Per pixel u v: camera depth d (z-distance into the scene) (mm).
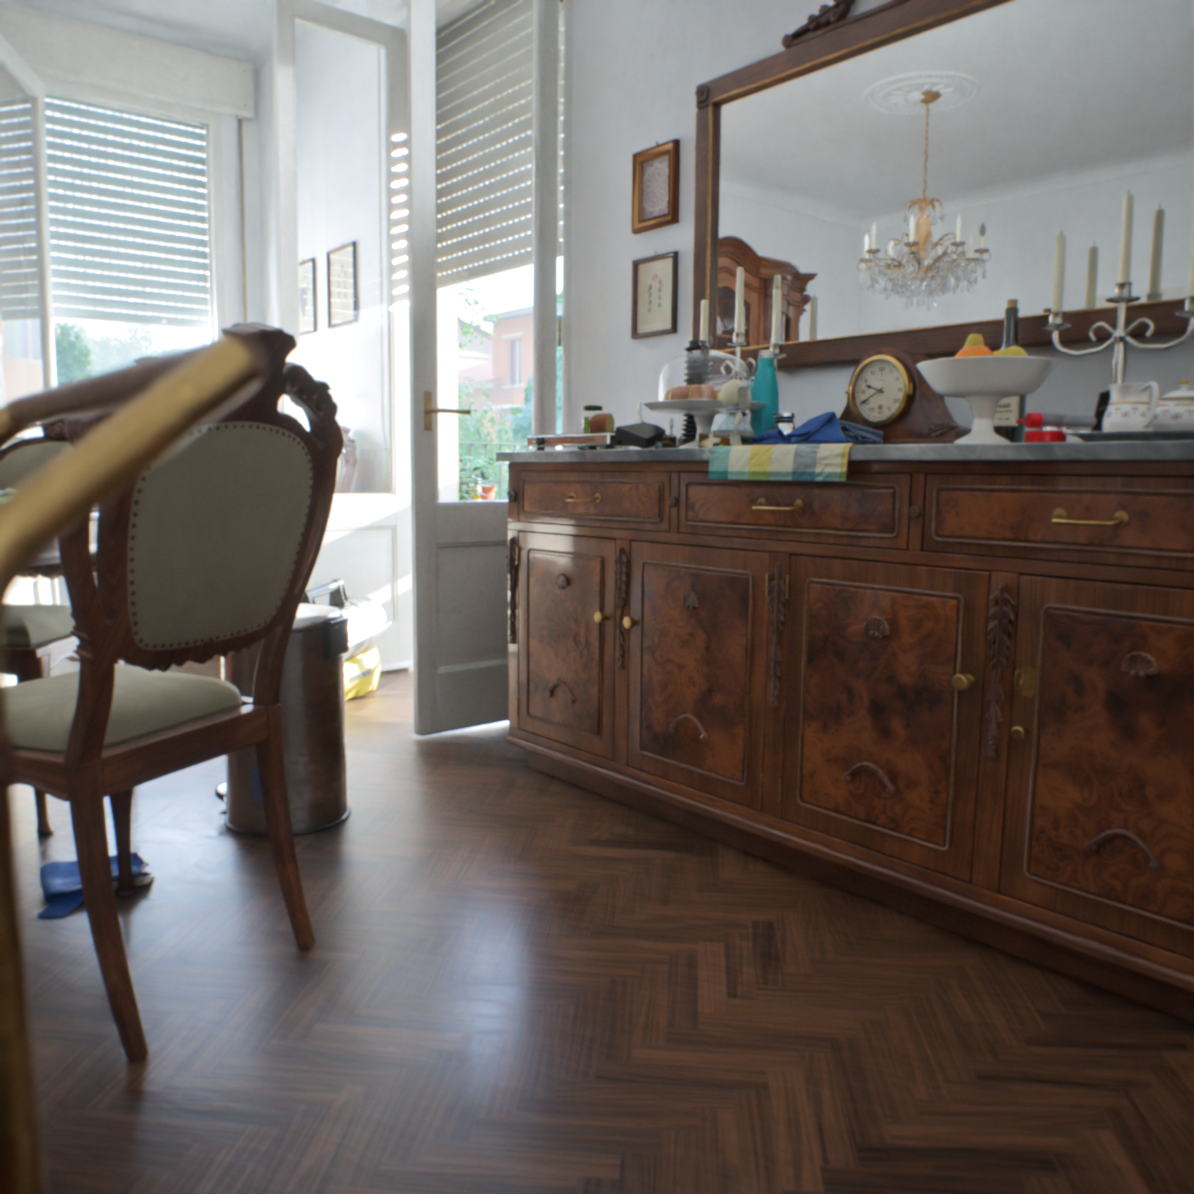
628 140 3074
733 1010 1606
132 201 5060
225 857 2221
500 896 2036
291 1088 1385
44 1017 1552
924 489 1822
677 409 2350
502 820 2484
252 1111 1333
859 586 1940
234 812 2389
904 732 1884
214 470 1441
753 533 2144
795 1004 1625
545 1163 1240
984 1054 1481
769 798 2163
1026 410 2167
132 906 1961
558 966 1747
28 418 612
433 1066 1444
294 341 1481
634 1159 1249
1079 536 1602
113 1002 1435
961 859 1813
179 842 2307
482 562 3302
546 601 2730
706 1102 1366
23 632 2328
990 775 1757
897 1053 1485
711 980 1702
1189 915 1510
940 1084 1407
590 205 3235
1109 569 1573
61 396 525
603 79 3141
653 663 2414
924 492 1823
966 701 1784
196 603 1493
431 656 3208
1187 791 1501
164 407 325
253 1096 1365
